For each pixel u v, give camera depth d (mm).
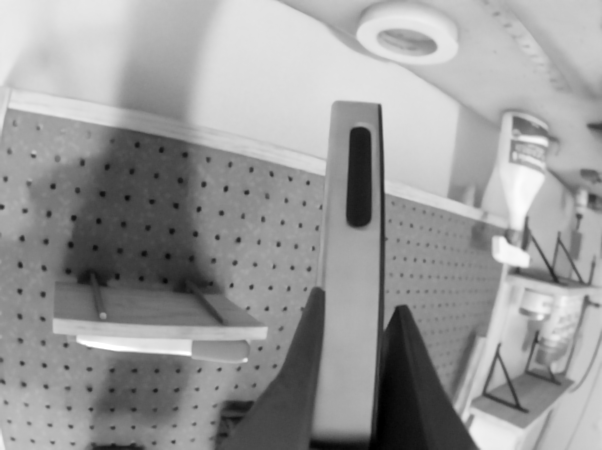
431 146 624
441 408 65
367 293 89
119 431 360
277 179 437
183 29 372
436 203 603
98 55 326
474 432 845
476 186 723
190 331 289
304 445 54
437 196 602
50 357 312
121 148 335
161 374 385
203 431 423
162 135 353
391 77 552
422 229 596
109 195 335
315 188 468
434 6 359
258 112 439
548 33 325
